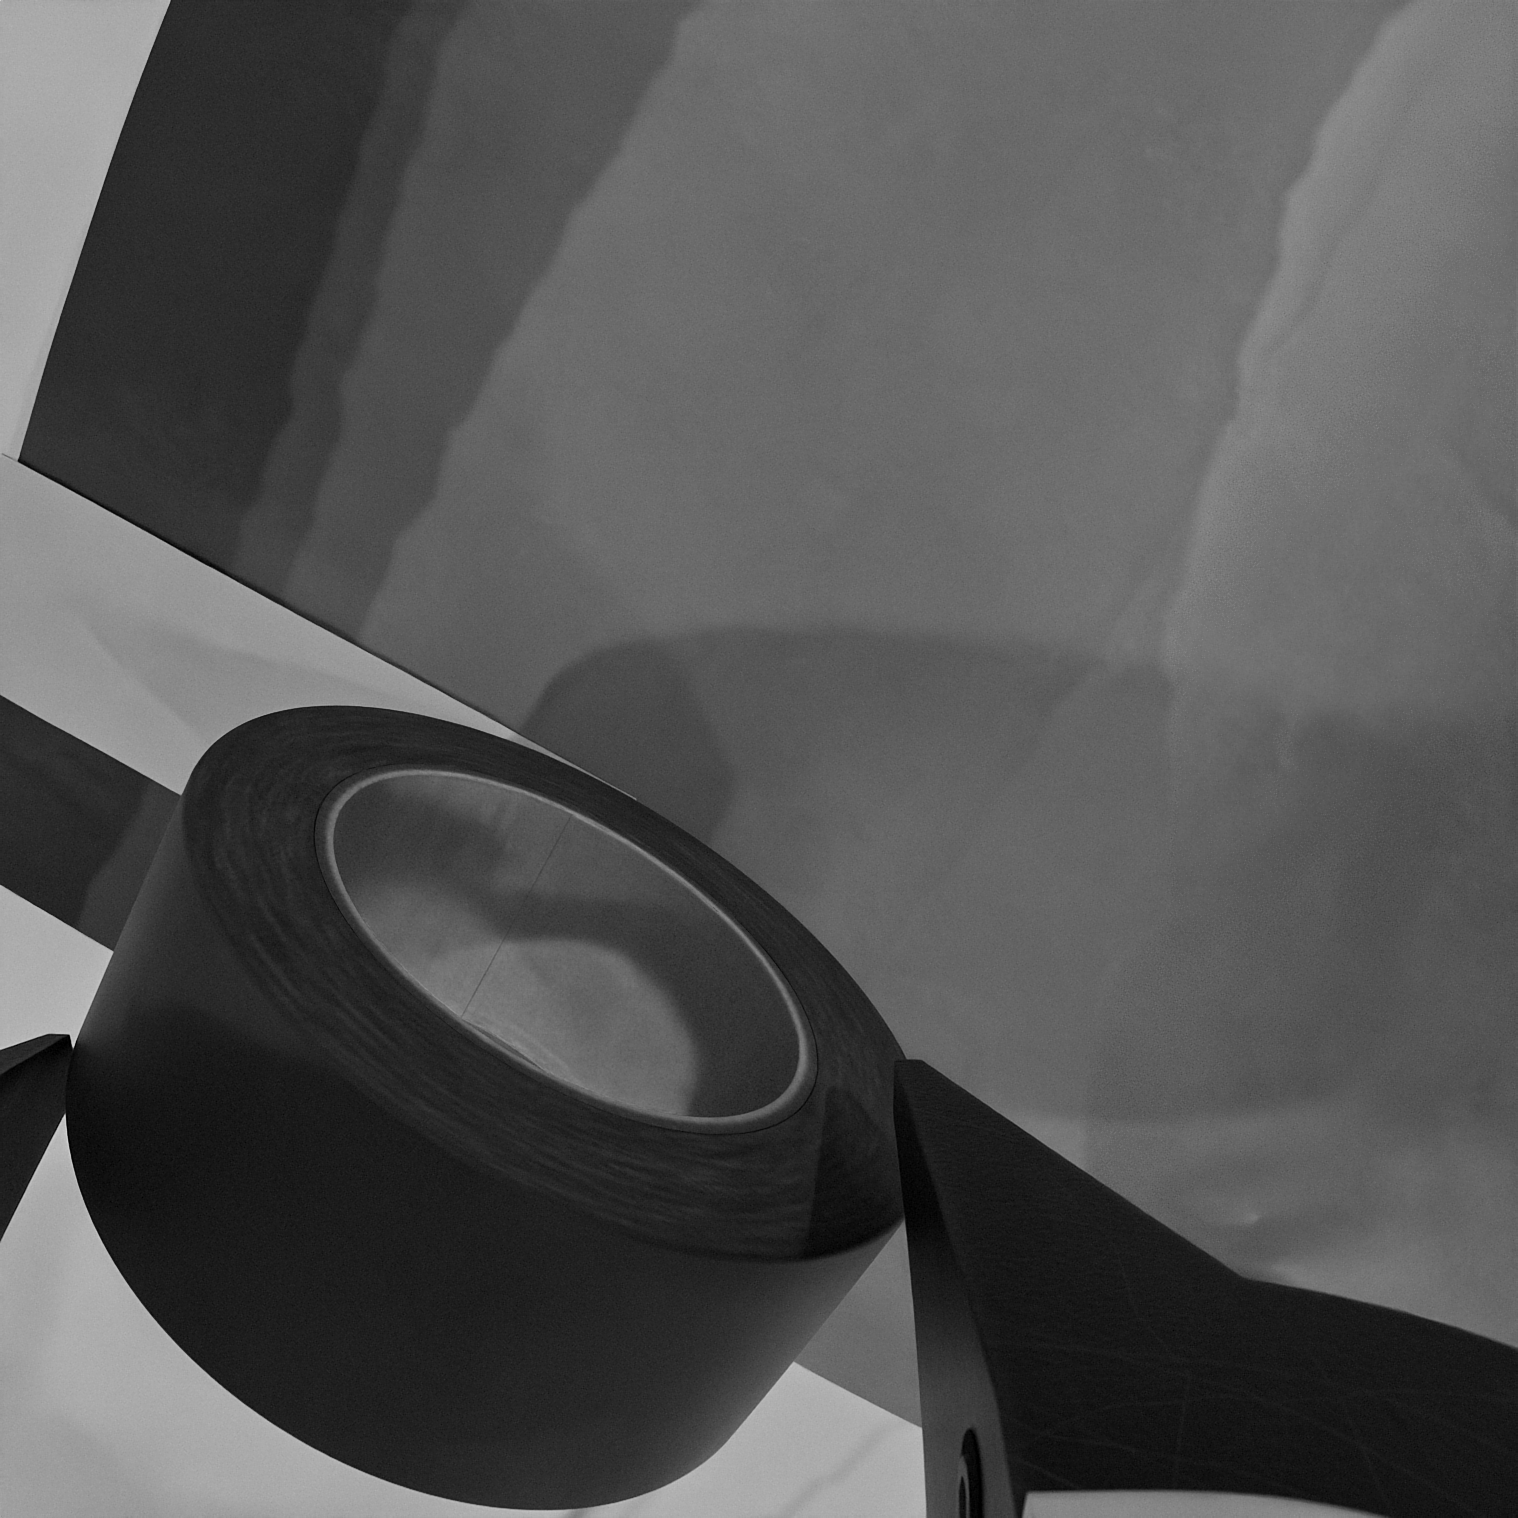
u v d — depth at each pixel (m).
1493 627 0.144
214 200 0.164
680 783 0.168
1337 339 0.141
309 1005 0.098
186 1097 0.102
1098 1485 0.054
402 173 0.158
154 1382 0.218
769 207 0.151
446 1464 0.100
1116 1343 0.064
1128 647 0.154
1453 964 0.155
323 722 0.145
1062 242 0.145
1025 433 0.151
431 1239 0.093
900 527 0.156
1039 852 0.163
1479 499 0.141
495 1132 0.094
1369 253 0.138
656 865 0.154
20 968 0.201
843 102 0.146
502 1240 0.092
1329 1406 0.056
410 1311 0.095
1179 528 0.150
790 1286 0.099
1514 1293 0.163
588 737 0.169
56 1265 0.215
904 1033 0.172
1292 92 0.135
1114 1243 0.076
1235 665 0.152
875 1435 0.190
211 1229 0.101
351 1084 0.093
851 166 0.148
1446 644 0.146
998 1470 0.059
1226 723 0.154
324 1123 0.094
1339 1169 0.164
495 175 0.156
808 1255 0.098
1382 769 0.151
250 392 0.169
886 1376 0.186
